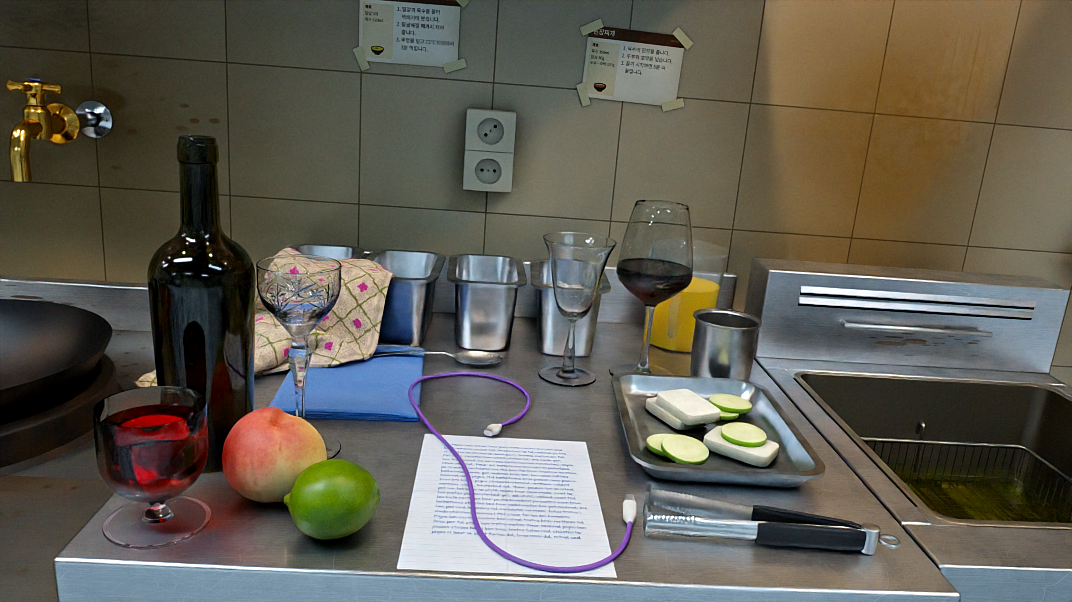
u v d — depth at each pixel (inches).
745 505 27.61
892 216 51.82
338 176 49.55
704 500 28.01
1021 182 51.58
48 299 47.67
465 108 48.77
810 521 27.17
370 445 31.64
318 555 24.36
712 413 34.70
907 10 48.33
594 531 26.84
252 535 25.09
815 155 50.51
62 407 33.86
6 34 46.43
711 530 26.54
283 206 49.91
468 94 48.55
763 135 50.02
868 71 49.22
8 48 46.64
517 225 50.90
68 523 28.64
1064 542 28.41
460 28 47.49
